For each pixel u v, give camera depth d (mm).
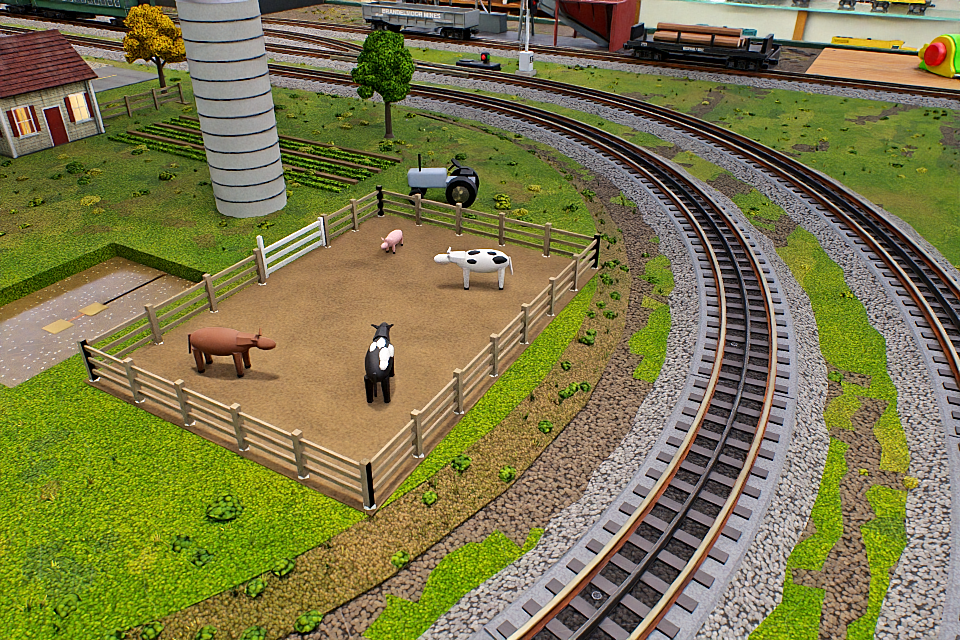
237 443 403
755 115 1057
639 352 513
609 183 811
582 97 1105
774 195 773
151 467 387
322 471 371
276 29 1600
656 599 325
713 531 350
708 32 1263
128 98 969
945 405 449
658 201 741
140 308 560
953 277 594
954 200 768
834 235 675
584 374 479
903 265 613
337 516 357
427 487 379
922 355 499
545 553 353
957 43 1241
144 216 684
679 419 436
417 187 725
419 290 557
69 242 633
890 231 674
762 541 357
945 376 475
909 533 369
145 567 330
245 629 313
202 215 686
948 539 357
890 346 518
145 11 1011
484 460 400
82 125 893
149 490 372
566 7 1455
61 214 687
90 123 901
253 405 432
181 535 342
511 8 5091
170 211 694
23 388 448
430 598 334
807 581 344
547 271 586
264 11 1885
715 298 565
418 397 440
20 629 302
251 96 631
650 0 3164
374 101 1119
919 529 369
